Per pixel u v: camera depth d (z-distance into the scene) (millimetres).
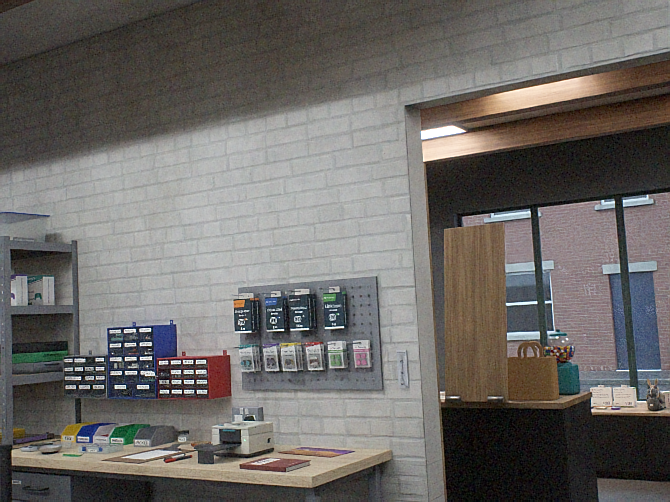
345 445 3413
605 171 7531
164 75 4076
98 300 4241
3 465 1816
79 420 4246
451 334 4832
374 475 3247
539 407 4504
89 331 4265
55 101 4504
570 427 4529
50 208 4479
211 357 3651
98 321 4234
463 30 3227
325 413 3472
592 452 4846
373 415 3349
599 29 2944
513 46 3113
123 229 4170
